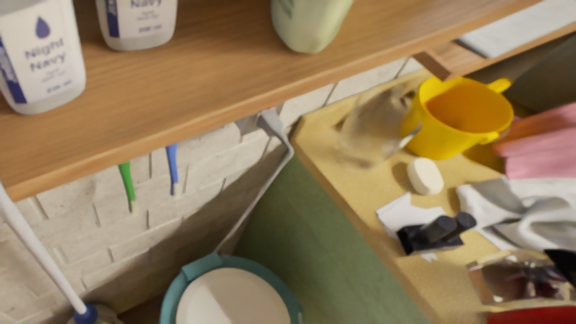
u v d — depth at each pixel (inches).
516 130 31.71
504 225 28.58
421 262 27.49
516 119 32.96
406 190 30.54
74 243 32.00
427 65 20.43
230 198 39.62
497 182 29.73
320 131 33.45
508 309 25.96
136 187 28.84
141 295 55.92
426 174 30.00
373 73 30.66
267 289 36.78
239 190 38.81
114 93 10.94
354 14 12.96
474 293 26.40
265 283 37.20
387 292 29.92
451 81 31.42
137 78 11.25
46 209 25.61
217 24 12.54
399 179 31.06
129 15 10.62
